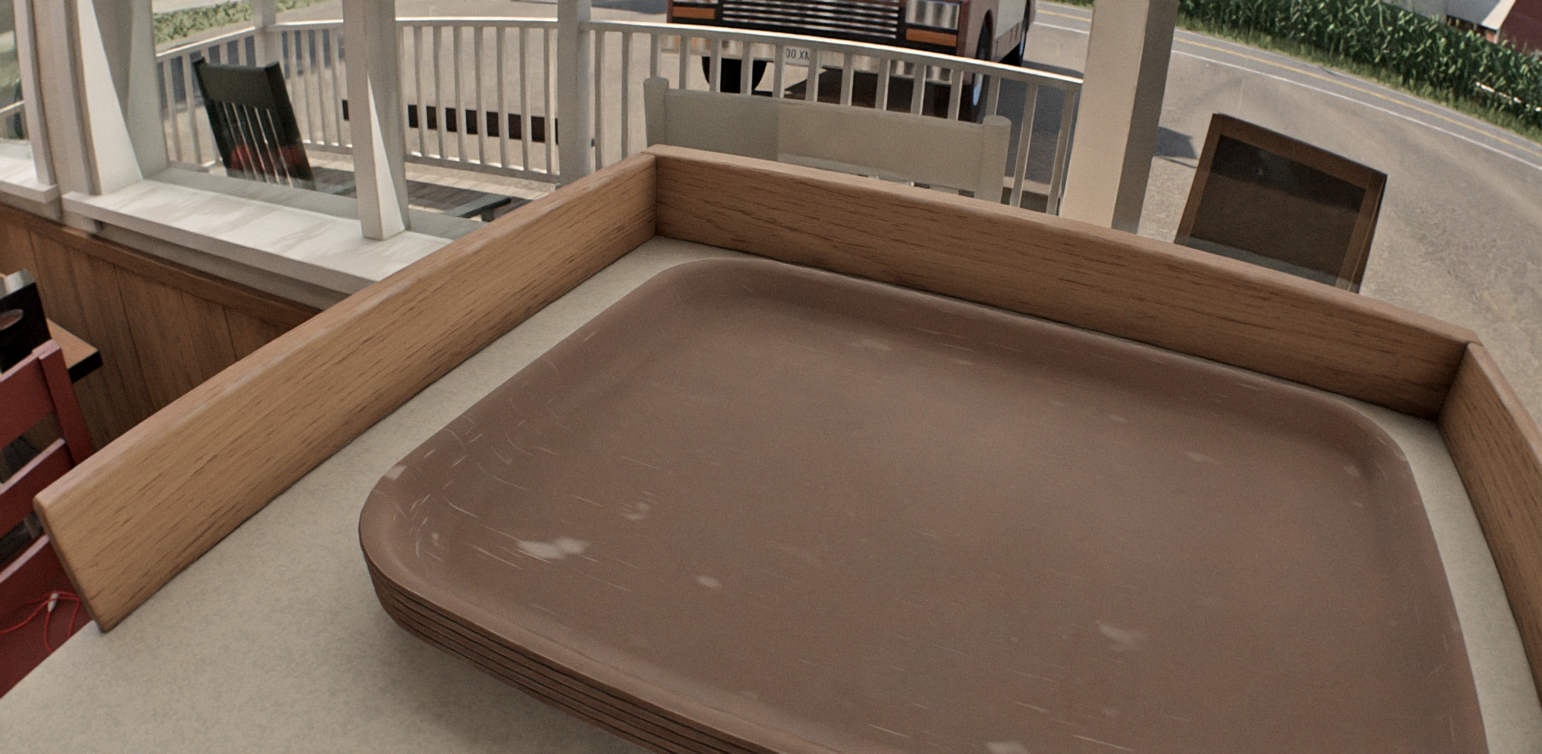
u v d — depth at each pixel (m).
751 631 0.273
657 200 0.620
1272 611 0.284
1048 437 0.384
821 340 0.452
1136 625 0.280
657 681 0.251
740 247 0.612
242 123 1.679
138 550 0.267
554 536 0.306
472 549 0.296
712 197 0.602
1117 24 0.553
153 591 0.277
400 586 0.251
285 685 0.255
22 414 0.732
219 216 1.008
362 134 0.872
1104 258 0.516
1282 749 0.227
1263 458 0.376
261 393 0.323
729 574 0.296
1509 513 0.334
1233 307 0.495
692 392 0.400
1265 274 0.486
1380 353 0.464
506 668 0.247
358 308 0.372
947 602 0.289
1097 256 0.517
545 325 0.503
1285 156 2.224
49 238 1.277
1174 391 0.417
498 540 0.301
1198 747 0.231
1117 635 0.276
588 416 0.377
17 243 1.393
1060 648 0.271
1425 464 0.421
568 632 0.266
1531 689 0.260
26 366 0.733
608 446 0.358
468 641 0.248
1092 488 0.351
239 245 0.917
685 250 0.614
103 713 0.222
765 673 0.258
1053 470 0.361
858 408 0.396
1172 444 0.383
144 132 1.156
